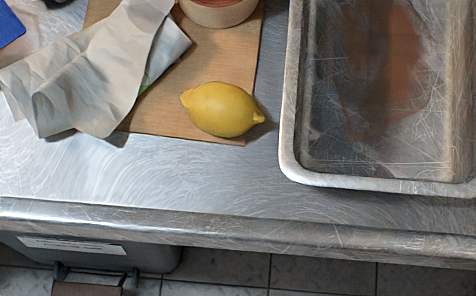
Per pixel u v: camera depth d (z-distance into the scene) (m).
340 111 0.735
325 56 0.752
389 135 0.727
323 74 0.746
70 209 0.700
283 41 0.758
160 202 0.709
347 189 0.712
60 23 0.765
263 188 0.713
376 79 0.745
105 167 0.720
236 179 0.716
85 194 0.712
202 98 0.688
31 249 1.414
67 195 0.712
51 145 0.727
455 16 0.755
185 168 0.719
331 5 0.769
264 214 0.706
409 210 0.706
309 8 0.761
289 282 1.586
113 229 0.698
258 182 0.715
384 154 0.722
